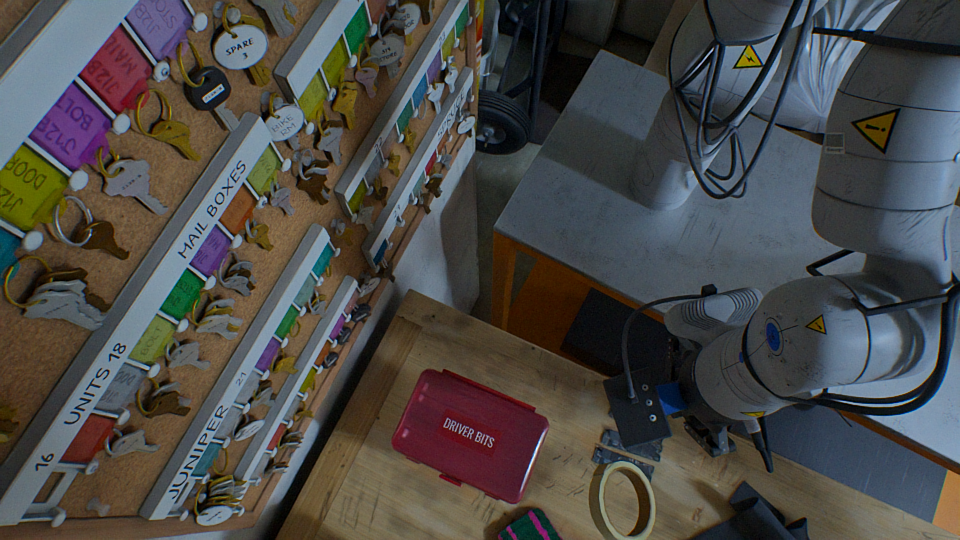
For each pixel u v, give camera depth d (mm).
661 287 896
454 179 1004
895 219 337
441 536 816
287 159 458
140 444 434
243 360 521
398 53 543
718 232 925
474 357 897
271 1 364
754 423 549
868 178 336
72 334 341
